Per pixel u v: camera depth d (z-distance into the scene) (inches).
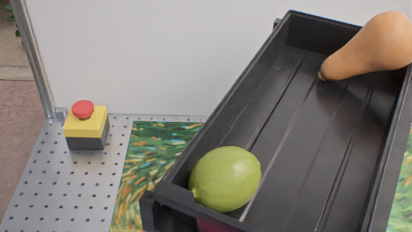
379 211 16.25
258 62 20.96
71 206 29.80
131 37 31.65
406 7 29.54
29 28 30.51
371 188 15.99
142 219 16.35
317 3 29.51
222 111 18.27
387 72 23.28
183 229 16.39
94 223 28.84
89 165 32.48
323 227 16.31
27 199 30.18
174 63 33.07
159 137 34.59
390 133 17.20
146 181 31.36
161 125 35.58
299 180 17.95
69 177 31.63
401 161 18.06
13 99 82.85
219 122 18.36
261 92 21.97
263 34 31.21
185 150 16.29
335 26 23.18
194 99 35.36
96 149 33.66
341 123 20.38
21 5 29.31
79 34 31.60
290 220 16.48
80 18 30.73
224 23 30.70
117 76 34.02
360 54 20.45
